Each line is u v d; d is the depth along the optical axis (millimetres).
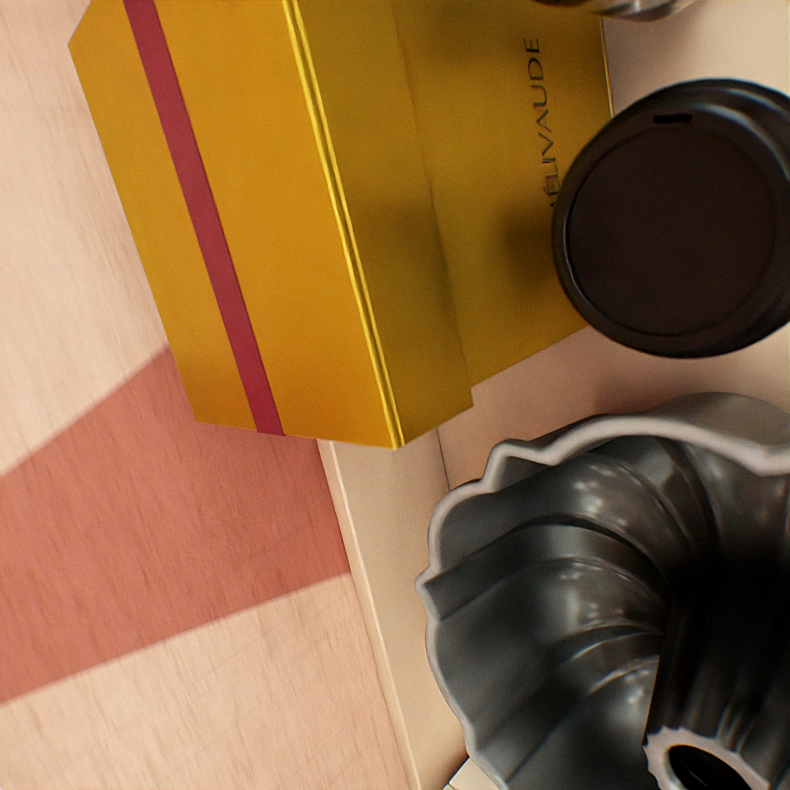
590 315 151
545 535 304
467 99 166
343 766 355
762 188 115
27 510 228
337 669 346
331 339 148
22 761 232
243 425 206
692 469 246
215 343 199
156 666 268
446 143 160
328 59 127
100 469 246
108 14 174
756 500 232
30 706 233
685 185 124
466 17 165
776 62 187
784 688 189
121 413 250
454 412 160
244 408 200
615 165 133
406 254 145
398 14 146
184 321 212
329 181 129
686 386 245
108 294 244
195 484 276
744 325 125
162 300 220
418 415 150
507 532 280
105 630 251
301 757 331
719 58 198
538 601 316
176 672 275
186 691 279
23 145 219
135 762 264
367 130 135
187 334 214
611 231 140
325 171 128
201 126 158
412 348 148
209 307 193
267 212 149
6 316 219
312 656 332
